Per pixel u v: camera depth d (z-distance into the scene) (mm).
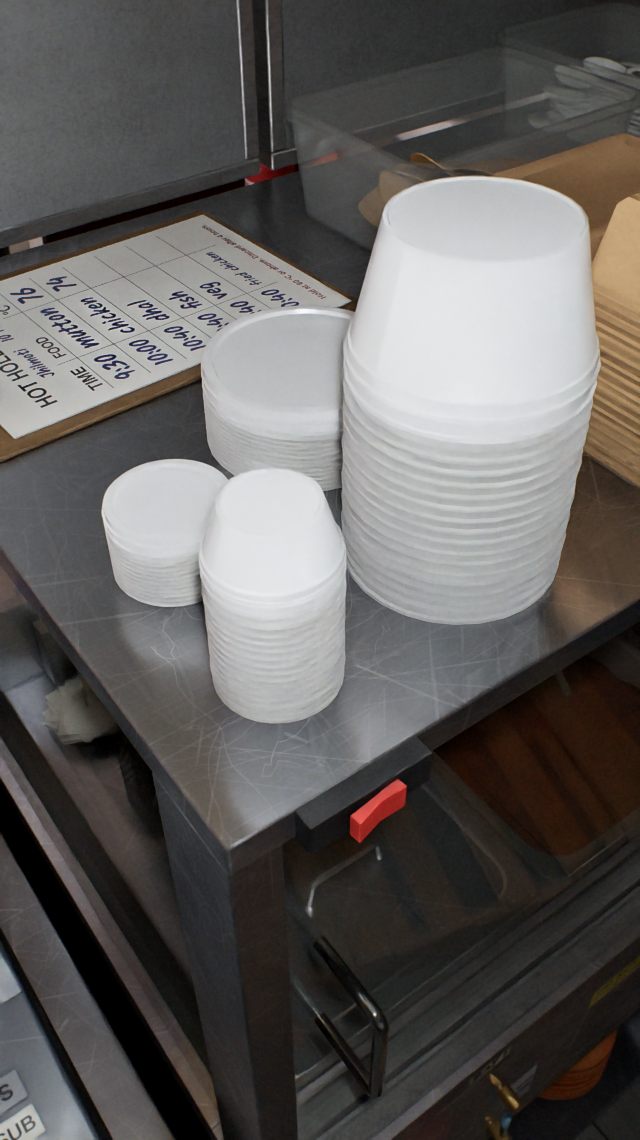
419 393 448
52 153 837
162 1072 1007
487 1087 972
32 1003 850
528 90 1107
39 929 1010
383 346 452
